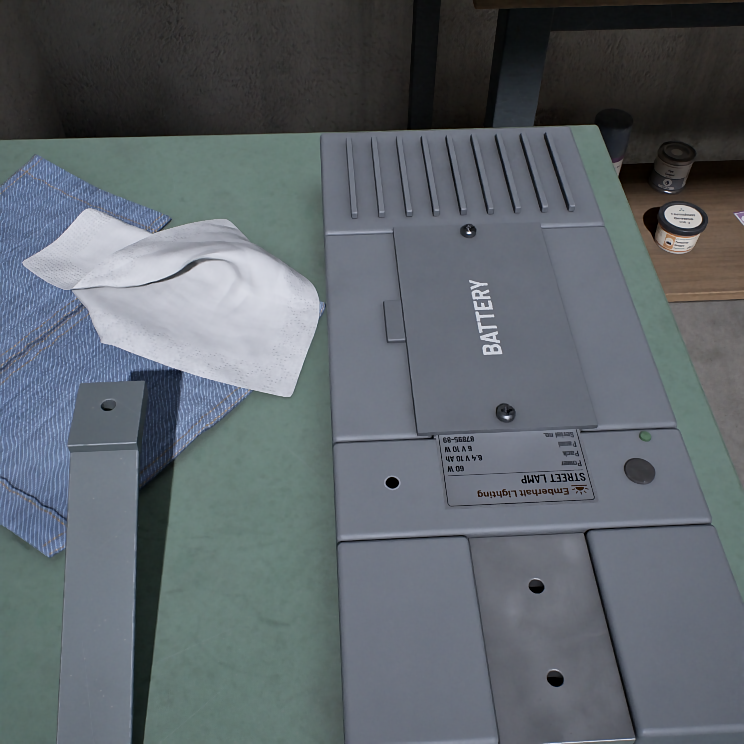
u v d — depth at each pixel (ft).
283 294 1.762
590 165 2.110
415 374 1.461
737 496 1.503
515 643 1.183
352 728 1.095
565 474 1.345
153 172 2.073
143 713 1.254
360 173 1.833
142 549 1.424
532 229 1.706
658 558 1.255
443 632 1.178
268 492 1.497
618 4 2.101
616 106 5.052
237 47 4.635
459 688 1.130
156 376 1.648
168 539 1.436
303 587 1.383
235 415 1.604
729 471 1.537
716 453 1.561
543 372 1.467
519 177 1.830
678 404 1.633
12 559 1.410
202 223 1.907
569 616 1.209
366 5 4.507
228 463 1.535
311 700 1.268
